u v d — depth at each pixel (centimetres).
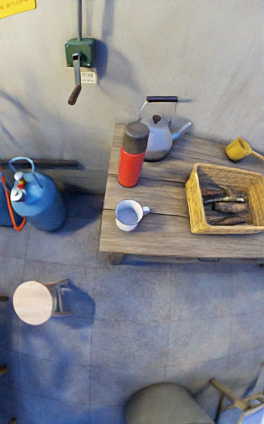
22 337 109.1
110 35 39.1
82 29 35.9
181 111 69.9
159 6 27.5
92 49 40.7
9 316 113.0
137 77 55.8
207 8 24.8
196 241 63.0
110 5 27.7
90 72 53.4
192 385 108.5
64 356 109.1
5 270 124.5
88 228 144.2
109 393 101.9
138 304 129.0
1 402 80.5
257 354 119.6
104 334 118.8
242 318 131.4
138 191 66.9
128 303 128.5
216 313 131.5
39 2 22.0
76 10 28.3
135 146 45.3
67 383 101.1
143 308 128.4
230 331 126.8
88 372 106.8
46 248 134.9
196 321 128.2
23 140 88.6
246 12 21.3
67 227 142.4
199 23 31.2
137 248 60.0
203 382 109.6
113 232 60.9
